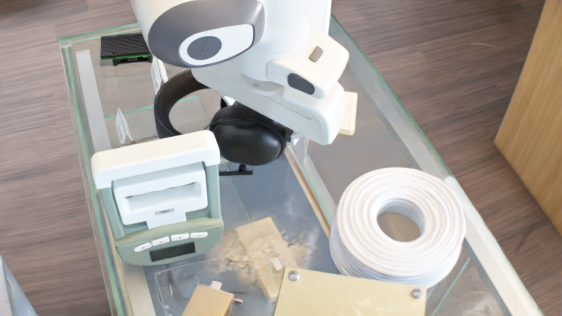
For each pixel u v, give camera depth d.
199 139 0.578
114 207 0.600
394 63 2.411
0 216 1.880
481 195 1.845
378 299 0.518
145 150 0.571
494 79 2.304
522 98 1.809
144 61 0.975
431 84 2.299
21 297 0.960
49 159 2.077
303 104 0.635
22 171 2.035
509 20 2.637
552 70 1.622
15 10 2.838
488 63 2.387
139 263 0.662
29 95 2.347
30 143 2.141
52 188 1.974
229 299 0.610
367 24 2.630
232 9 0.512
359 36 2.562
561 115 1.608
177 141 0.578
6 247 1.782
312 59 0.597
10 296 0.859
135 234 0.637
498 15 2.671
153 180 0.587
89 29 2.678
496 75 2.323
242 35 0.529
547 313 1.456
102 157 0.567
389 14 2.687
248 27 0.525
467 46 2.484
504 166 1.933
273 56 0.589
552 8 1.565
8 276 0.906
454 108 2.184
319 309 0.516
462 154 1.998
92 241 1.803
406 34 2.564
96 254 1.765
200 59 0.539
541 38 1.650
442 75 2.339
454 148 2.024
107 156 0.568
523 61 2.388
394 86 2.301
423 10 2.709
